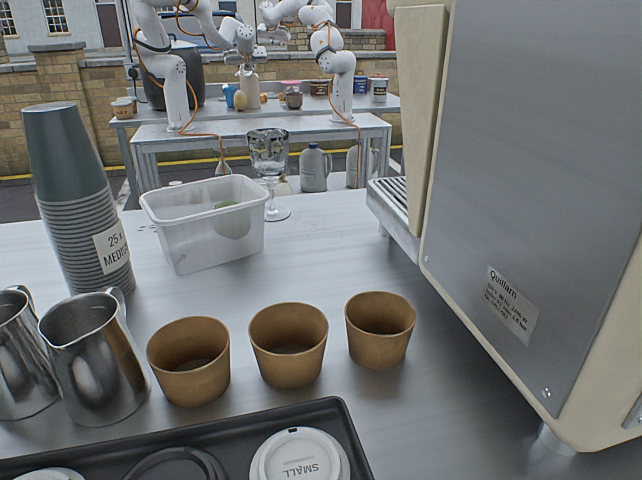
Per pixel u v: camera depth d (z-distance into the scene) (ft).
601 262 0.820
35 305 1.797
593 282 0.845
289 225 2.519
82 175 1.555
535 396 1.064
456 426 1.267
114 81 11.535
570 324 0.921
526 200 1.021
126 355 1.250
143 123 6.171
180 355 1.484
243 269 2.077
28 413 1.267
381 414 1.311
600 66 0.763
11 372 1.197
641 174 0.711
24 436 1.211
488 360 1.519
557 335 0.965
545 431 1.190
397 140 14.662
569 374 0.937
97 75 11.347
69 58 10.810
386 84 7.271
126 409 1.275
